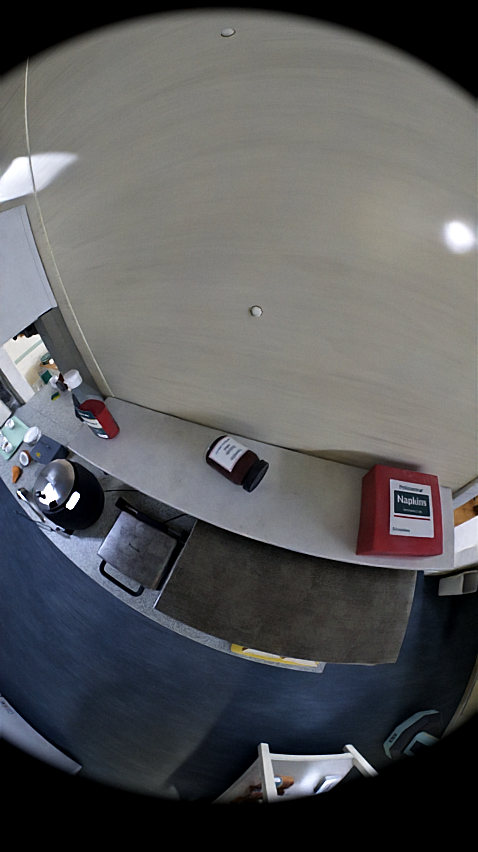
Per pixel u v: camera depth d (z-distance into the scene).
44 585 1.189
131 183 0.180
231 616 0.309
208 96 0.075
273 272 0.226
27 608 0.967
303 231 0.178
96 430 0.470
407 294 0.172
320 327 0.252
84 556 0.771
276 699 0.602
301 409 0.366
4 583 1.066
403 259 0.149
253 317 0.281
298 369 0.312
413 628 0.741
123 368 0.486
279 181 0.145
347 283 0.199
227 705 0.593
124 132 0.117
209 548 0.413
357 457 0.393
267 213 0.177
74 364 0.507
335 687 0.582
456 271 0.120
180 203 0.193
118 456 0.470
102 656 0.832
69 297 0.378
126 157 0.149
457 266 0.116
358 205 0.133
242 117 0.094
